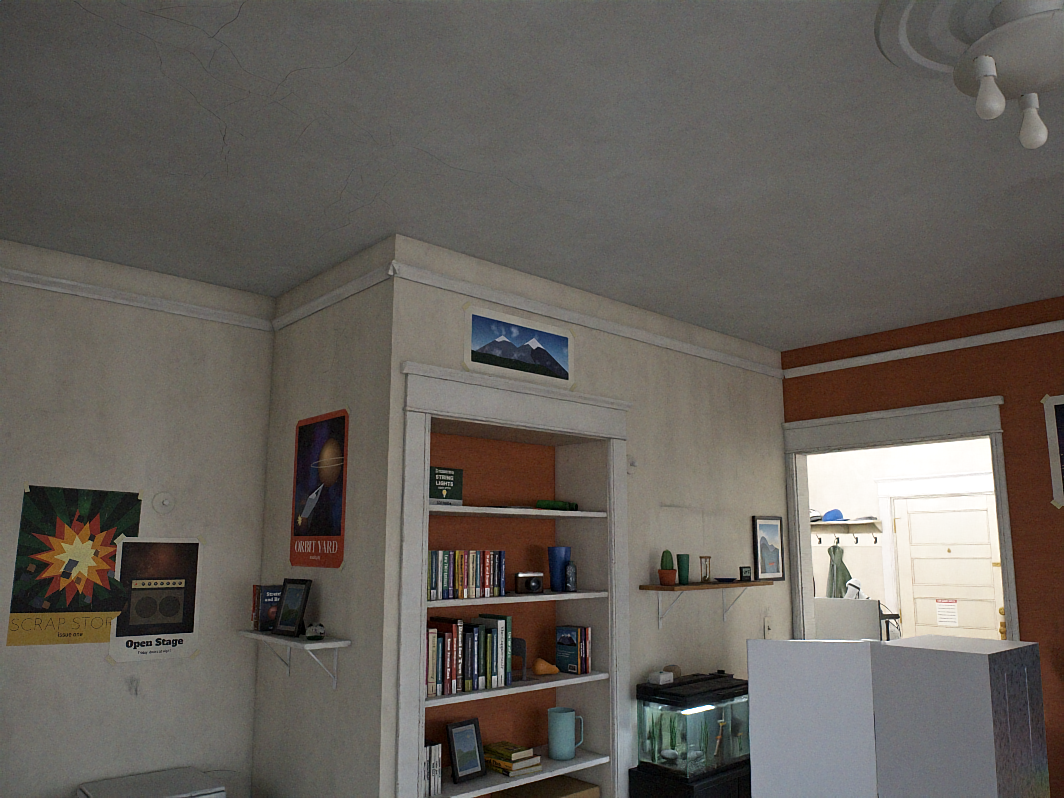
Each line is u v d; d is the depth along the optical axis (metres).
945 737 2.805
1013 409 3.659
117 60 1.826
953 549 6.528
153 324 3.242
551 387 3.257
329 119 2.101
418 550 2.752
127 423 3.126
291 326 3.463
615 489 3.472
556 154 2.296
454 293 3.031
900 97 1.981
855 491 7.222
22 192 2.514
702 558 3.702
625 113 2.074
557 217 2.741
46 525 2.886
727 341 4.261
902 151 2.258
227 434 3.396
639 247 3.015
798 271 3.269
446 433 3.317
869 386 4.202
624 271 3.281
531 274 3.320
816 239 2.924
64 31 1.714
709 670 3.799
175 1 1.626
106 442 3.065
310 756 2.915
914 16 1.652
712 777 3.167
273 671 3.218
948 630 6.480
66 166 2.344
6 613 2.764
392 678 2.641
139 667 3.039
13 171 2.369
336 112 2.067
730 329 4.154
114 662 2.979
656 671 3.539
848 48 1.786
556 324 3.387
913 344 4.049
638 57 1.831
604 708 3.335
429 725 3.093
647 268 3.244
